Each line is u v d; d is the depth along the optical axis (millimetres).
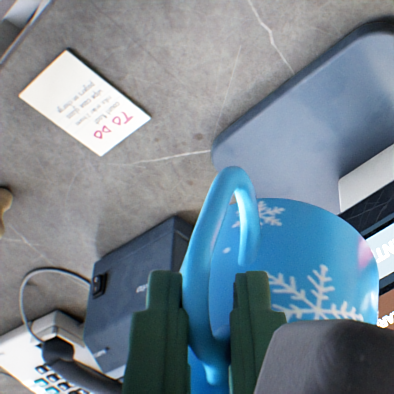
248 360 165
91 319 646
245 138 579
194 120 582
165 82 545
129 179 625
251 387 156
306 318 228
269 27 520
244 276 201
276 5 506
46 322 765
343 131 591
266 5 504
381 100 569
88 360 831
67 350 761
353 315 248
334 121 580
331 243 267
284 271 243
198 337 182
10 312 773
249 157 598
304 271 246
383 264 432
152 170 621
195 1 490
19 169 590
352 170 631
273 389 56
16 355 808
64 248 690
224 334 206
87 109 546
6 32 1258
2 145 563
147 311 175
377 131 597
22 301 734
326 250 262
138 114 561
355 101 566
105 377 864
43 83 516
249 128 571
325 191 648
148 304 181
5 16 1268
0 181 597
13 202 623
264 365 63
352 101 565
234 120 590
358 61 533
